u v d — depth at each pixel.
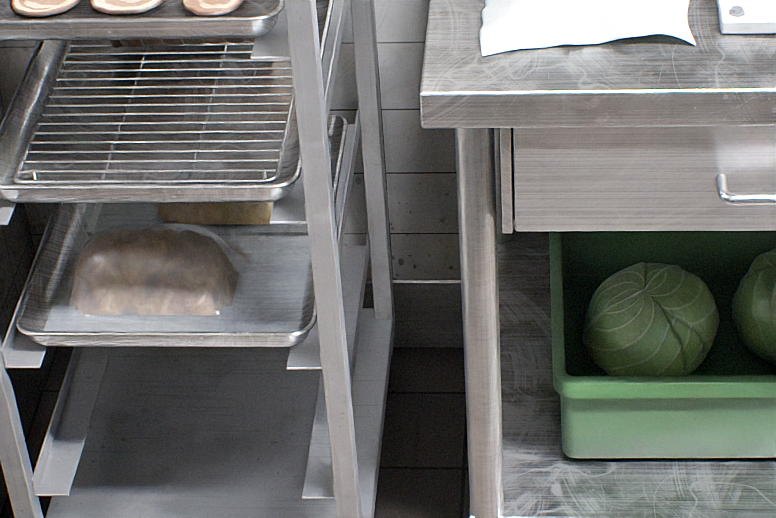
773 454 2.073
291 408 2.361
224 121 1.956
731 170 1.718
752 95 1.654
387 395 2.560
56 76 2.049
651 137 1.702
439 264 2.550
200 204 2.166
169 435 2.334
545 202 1.755
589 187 1.741
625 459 2.101
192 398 2.388
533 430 2.149
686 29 1.733
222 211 2.162
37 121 1.976
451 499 2.391
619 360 2.118
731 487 2.056
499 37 1.729
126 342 1.980
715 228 1.759
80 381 2.249
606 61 1.703
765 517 2.017
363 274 2.353
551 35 1.728
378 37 2.338
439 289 2.571
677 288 2.114
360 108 2.295
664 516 2.026
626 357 2.110
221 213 2.161
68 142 1.941
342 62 2.364
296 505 2.221
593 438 2.073
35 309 2.035
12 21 1.740
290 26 1.688
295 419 2.344
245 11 1.792
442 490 2.405
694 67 1.686
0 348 1.970
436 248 2.533
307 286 2.061
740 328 2.157
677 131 1.697
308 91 1.729
